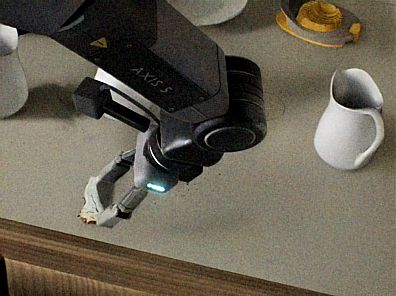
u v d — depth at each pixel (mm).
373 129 816
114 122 893
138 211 788
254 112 571
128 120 638
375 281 739
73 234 758
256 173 843
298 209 806
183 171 677
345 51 1039
